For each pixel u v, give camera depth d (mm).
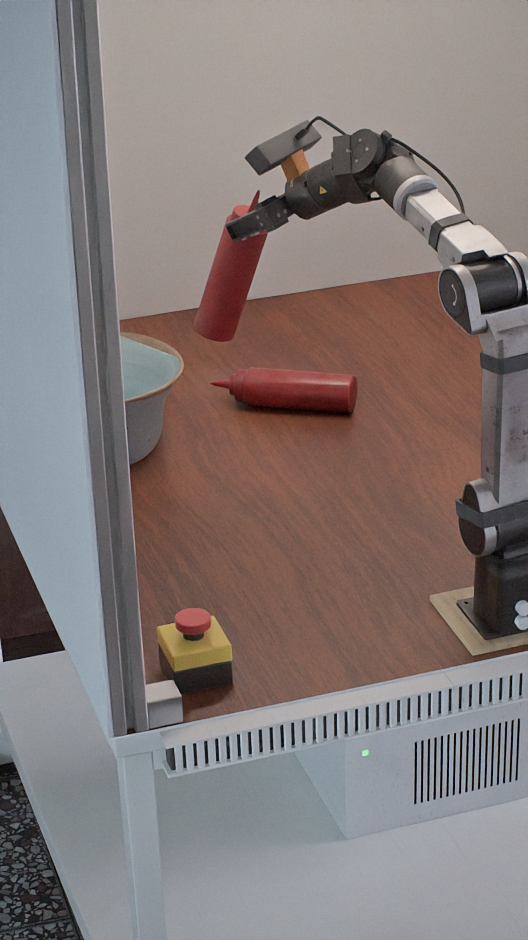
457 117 3291
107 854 2960
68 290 2009
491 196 3375
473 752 2975
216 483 2768
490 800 3028
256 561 2581
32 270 2187
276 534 2640
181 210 3214
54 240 2035
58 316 2085
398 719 2328
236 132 3184
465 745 2964
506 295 2272
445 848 2949
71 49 1890
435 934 2780
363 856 2939
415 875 2896
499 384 2272
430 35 3212
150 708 2250
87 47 1894
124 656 2217
